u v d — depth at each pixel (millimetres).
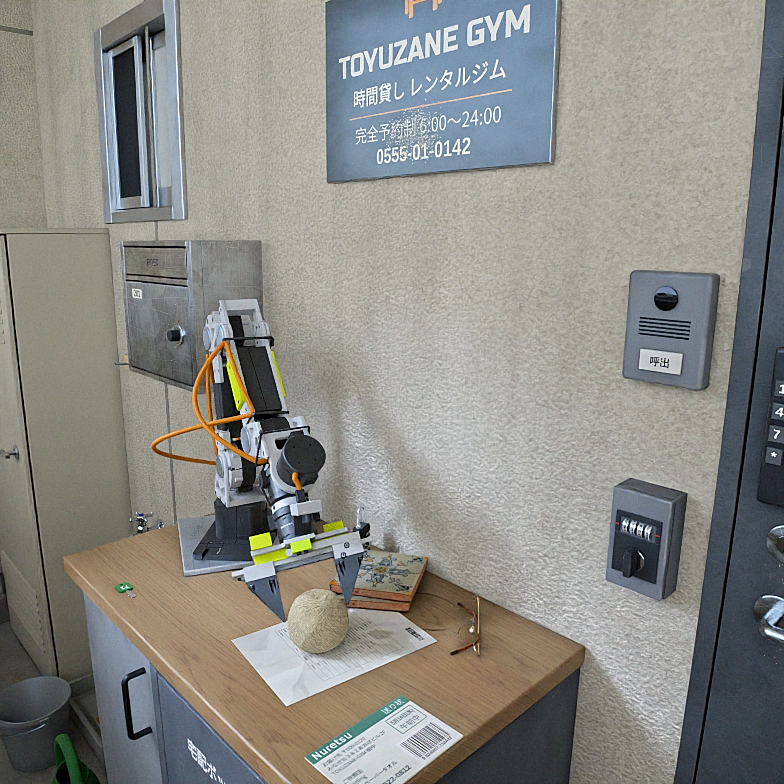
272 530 964
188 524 1280
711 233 723
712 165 711
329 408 1271
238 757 793
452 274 1002
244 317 1166
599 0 773
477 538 1043
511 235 915
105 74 1790
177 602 1021
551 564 946
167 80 1525
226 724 763
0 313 1797
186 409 1715
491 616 993
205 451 1671
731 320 721
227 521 1188
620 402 833
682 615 811
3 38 2122
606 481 863
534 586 974
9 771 1727
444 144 962
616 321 821
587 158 816
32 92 2213
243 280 1343
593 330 846
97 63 1799
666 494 780
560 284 871
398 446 1145
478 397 1000
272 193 1305
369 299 1144
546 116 836
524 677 851
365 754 714
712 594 772
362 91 1067
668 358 749
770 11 639
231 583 1082
